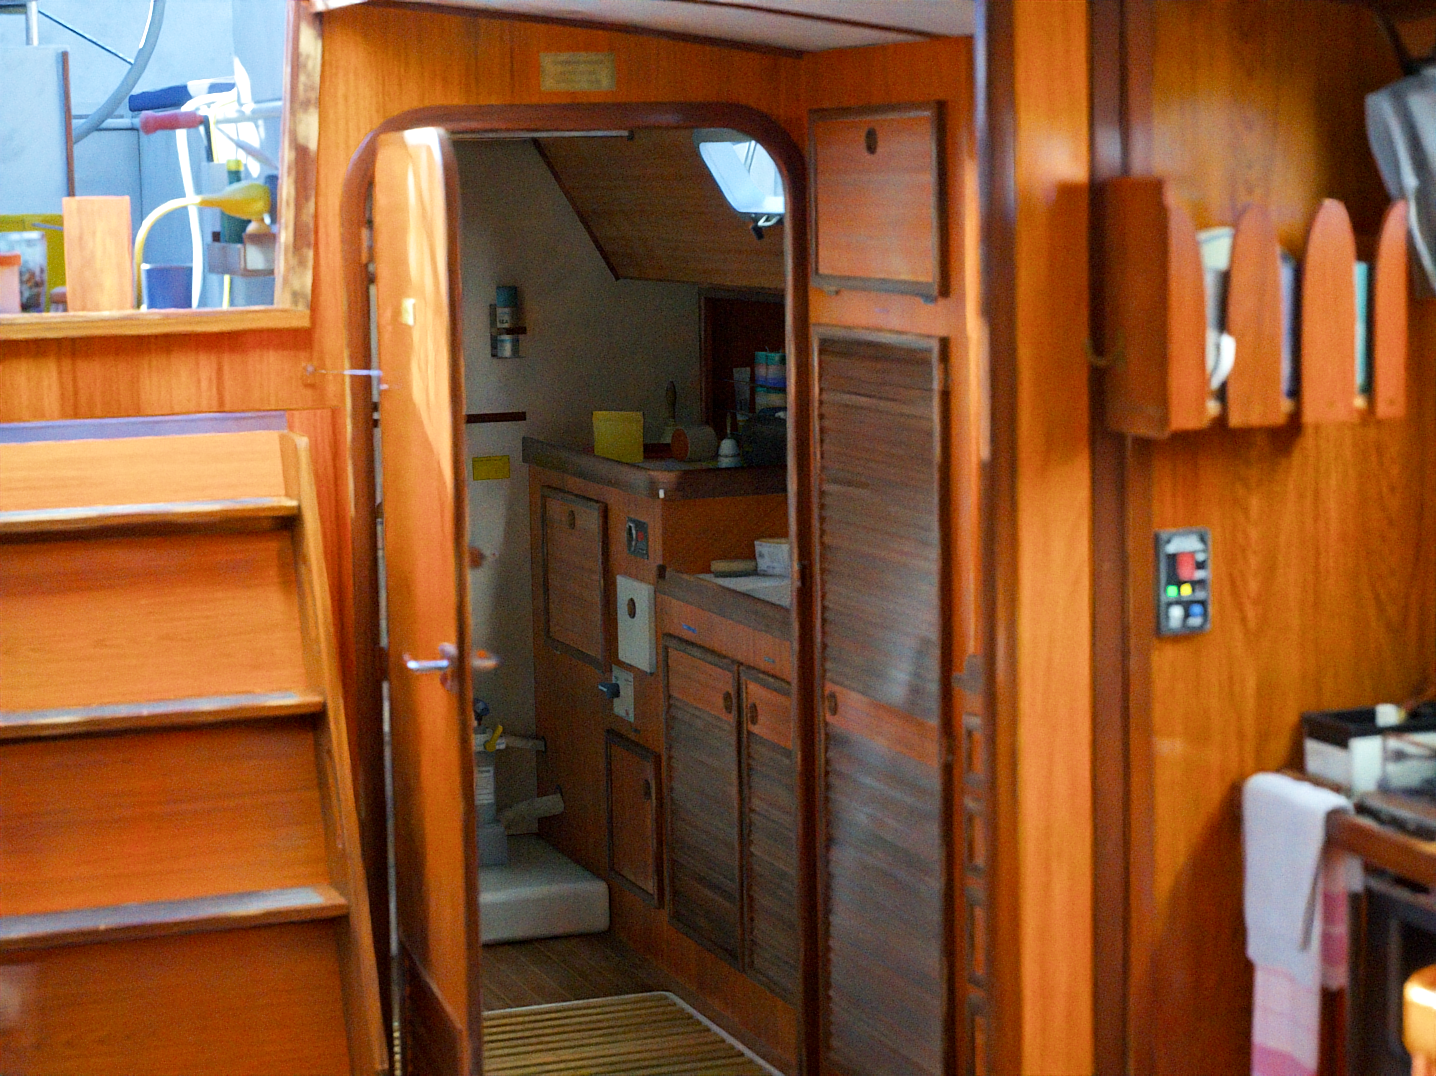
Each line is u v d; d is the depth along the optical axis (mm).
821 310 5170
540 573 7083
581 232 7109
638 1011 6109
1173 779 3644
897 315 4872
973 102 4592
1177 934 3669
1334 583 3694
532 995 6238
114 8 6653
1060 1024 3614
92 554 4741
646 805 6416
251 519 4812
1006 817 3559
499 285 7053
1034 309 3502
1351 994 3602
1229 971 3700
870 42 4916
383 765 5046
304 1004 4680
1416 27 3593
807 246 5212
